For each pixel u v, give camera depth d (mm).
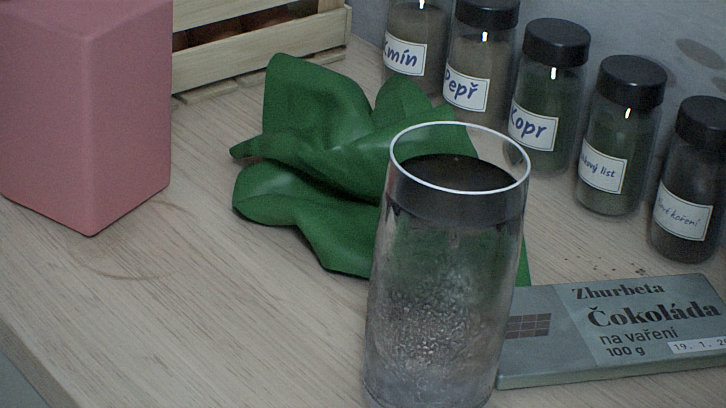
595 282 697
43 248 698
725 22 716
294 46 899
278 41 886
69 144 683
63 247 701
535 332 653
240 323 657
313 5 949
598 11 790
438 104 891
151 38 693
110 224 725
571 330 657
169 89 727
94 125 674
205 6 827
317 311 672
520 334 651
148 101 712
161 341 638
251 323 658
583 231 763
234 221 739
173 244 713
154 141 731
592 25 797
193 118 842
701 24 730
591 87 813
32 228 714
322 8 908
